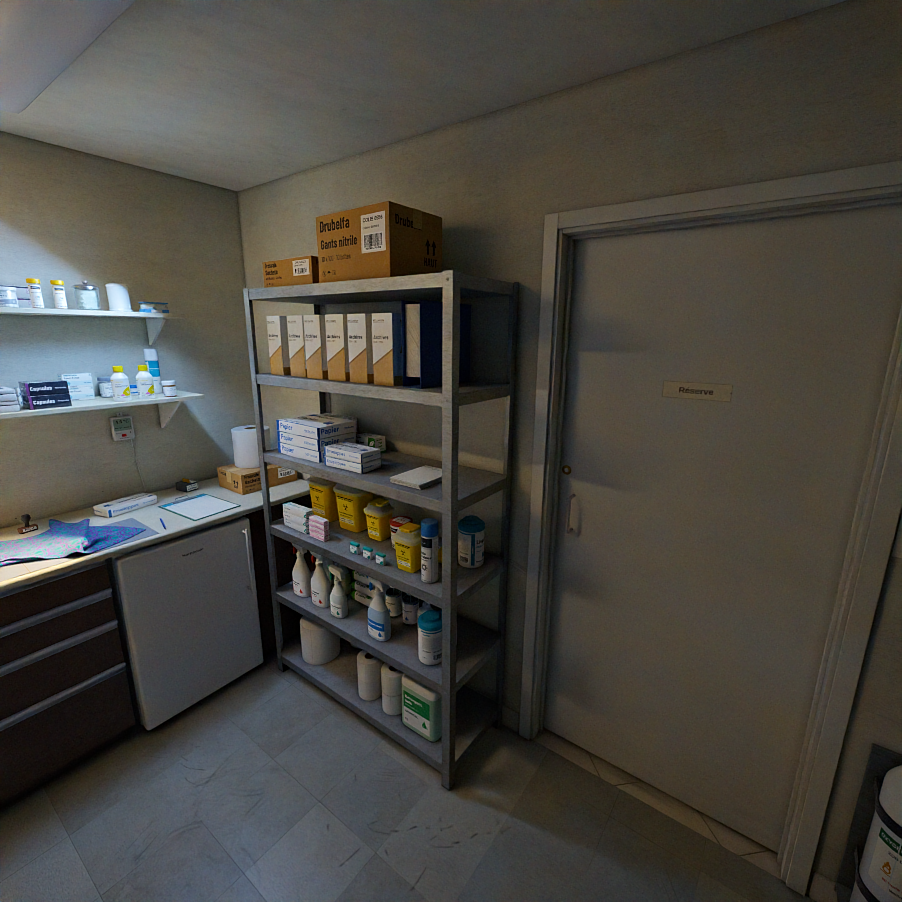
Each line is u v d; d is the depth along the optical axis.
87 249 2.067
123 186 2.139
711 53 1.227
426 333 1.557
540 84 1.434
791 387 1.322
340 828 1.656
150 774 1.851
